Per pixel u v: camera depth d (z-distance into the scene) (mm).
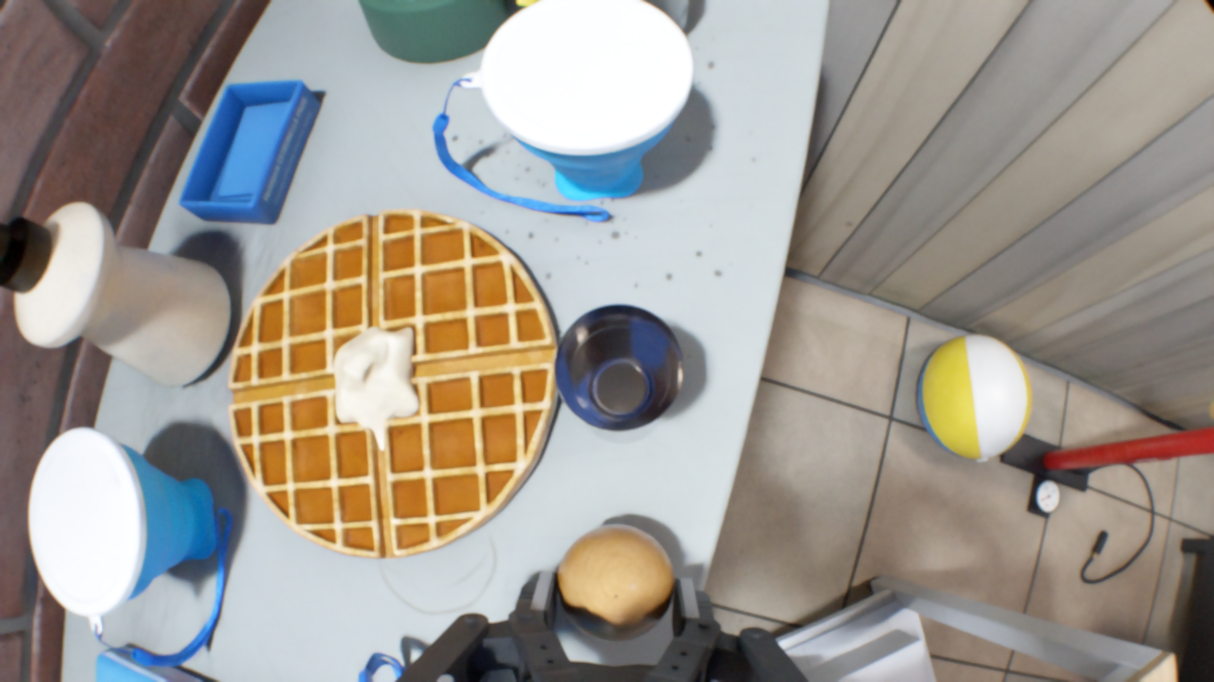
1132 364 913
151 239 370
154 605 332
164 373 307
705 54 336
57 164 261
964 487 1121
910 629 965
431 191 338
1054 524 1102
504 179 336
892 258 945
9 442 282
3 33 177
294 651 325
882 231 873
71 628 336
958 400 972
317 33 354
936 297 1028
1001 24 400
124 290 250
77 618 336
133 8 260
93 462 243
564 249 331
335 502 311
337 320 323
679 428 322
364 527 312
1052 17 358
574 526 321
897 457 1133
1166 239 550
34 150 238
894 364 1145
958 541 1114
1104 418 1107
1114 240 615
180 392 340
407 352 310
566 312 329
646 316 245
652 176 332
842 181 783
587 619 262
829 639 973
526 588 274
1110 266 676
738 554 1139
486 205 336
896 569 1119
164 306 278
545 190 334
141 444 340
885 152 680
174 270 286
